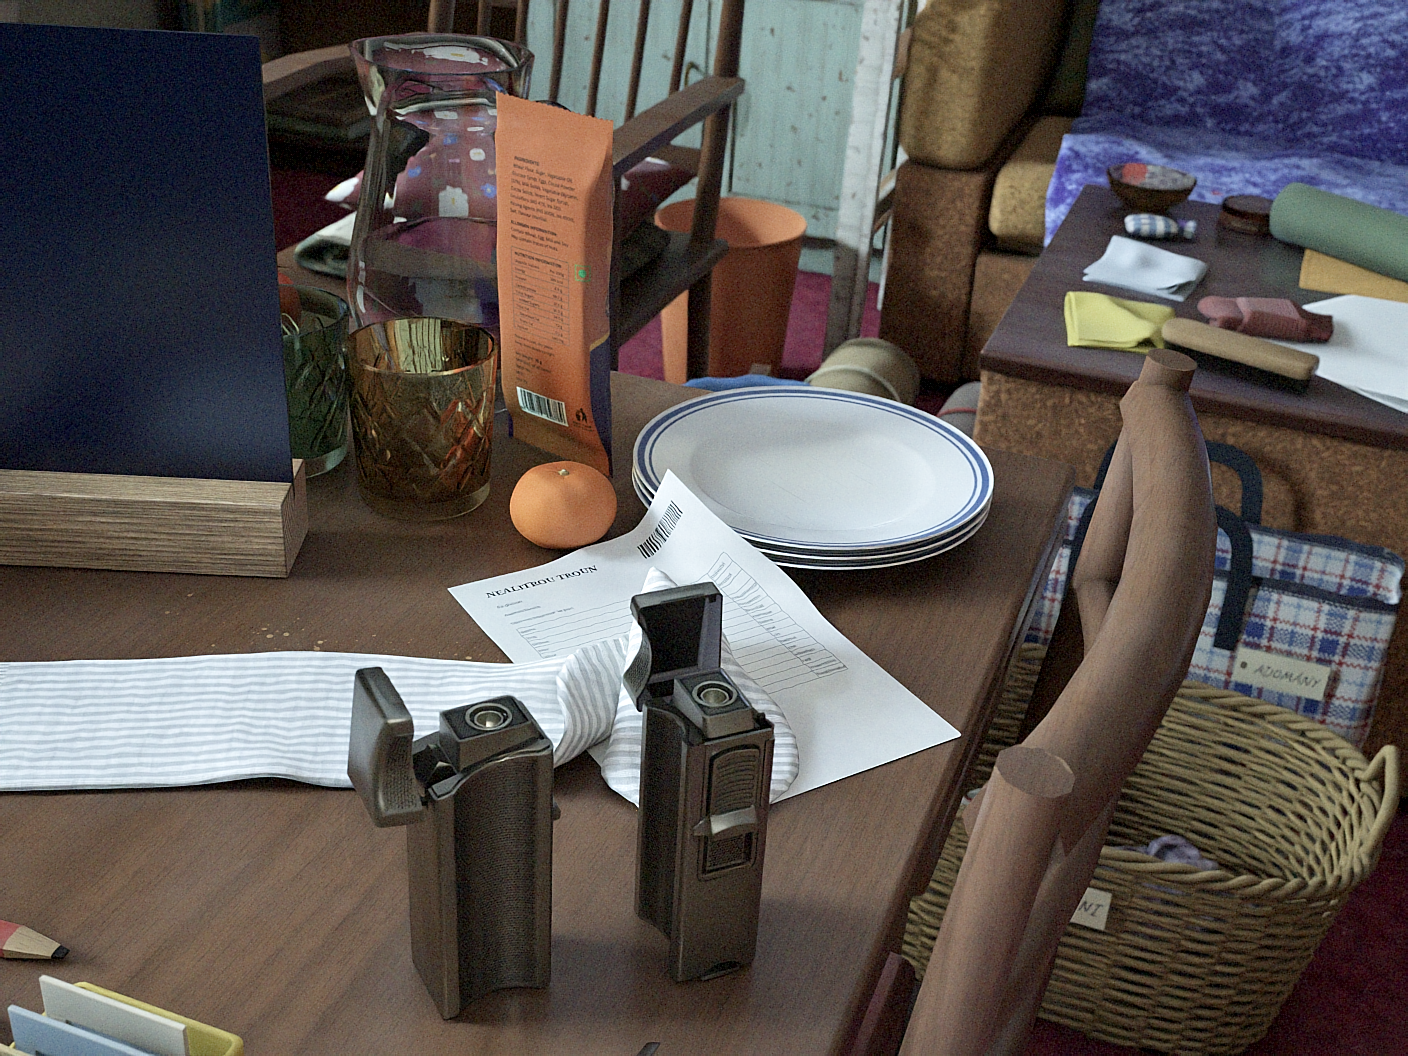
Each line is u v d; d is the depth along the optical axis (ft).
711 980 1.866
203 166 2.339
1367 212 6.973
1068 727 1.686
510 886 1.762
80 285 2.427
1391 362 6.115
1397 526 5.789
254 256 2.404
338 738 2.196
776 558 2.616
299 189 12.272
